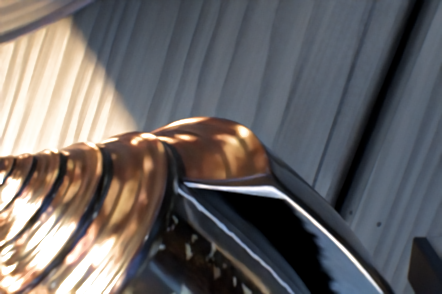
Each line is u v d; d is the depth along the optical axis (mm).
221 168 85
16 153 187
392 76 185
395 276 177
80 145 90
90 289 77
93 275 77
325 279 117
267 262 90
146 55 181
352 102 176
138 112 182
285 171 88
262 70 178
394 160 176
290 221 111
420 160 175
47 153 87
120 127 183
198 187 85
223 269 83
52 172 83
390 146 176
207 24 179
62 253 79
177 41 180
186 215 82
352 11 175
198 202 85
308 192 89
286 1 177
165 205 80
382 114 178
